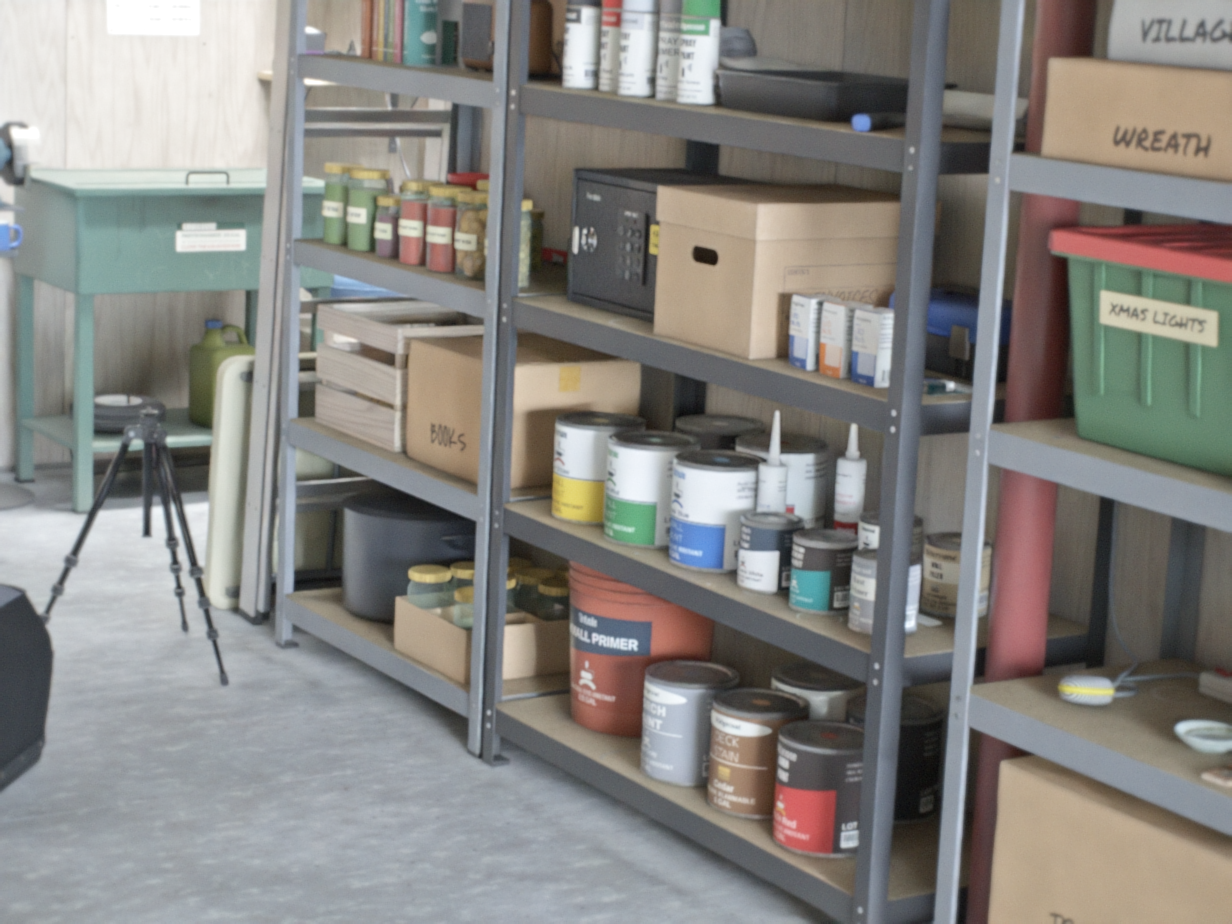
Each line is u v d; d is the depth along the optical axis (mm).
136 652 5911
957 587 4418
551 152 5771
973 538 3945
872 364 4221
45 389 7748
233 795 4977
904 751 4593
